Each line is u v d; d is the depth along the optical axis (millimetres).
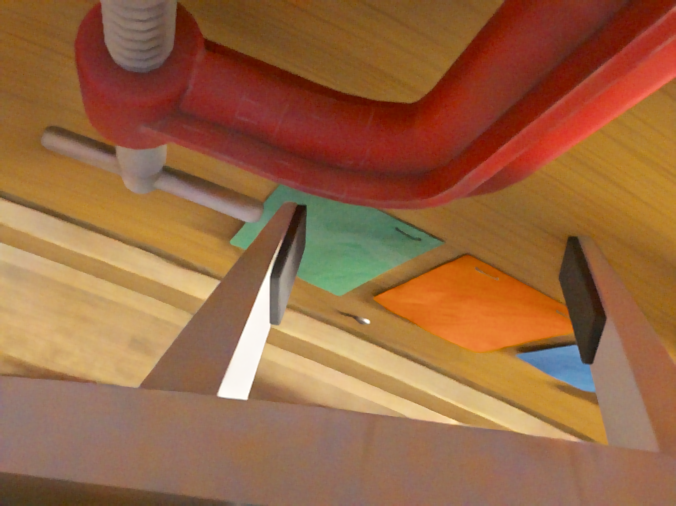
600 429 467
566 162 180
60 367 567
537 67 85
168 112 131
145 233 394
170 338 585
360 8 149
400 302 354
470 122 104
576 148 172
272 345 605
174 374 97
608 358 112
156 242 406
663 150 158
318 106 129
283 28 166
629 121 152
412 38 153
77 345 568
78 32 122
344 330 555
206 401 56
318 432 53
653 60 76
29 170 342
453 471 51
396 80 173
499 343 359
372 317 411
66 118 264
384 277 334
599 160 173
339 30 159
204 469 51
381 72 171
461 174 113
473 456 52
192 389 95
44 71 228
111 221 391
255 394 606
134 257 503
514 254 253
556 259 243
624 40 69
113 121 134
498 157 102
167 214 348
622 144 162
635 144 160
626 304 115
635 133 156
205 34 179
